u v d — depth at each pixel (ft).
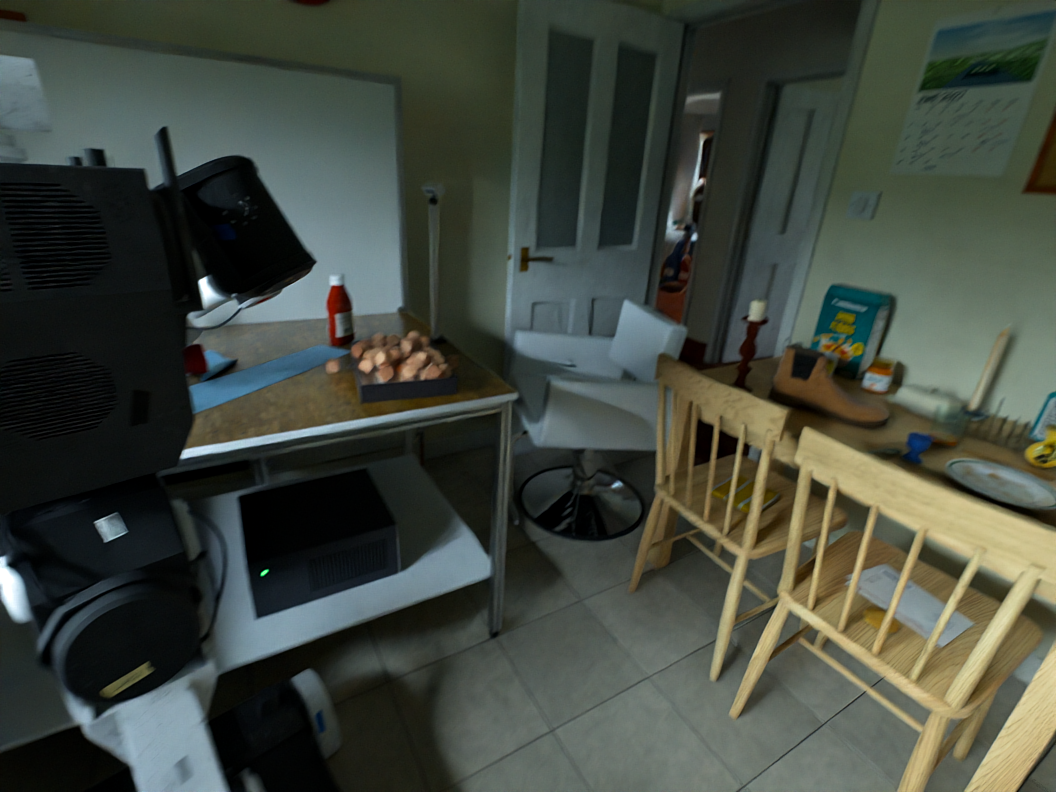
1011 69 4.600
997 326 4.965
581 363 7.621
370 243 6.003
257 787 2.967
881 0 5.378
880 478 3.129
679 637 5.428
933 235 5.295
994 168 4.793
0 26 3.995
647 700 4.747
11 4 4.607
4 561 1.546
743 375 5.199
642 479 8.277
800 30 10.576
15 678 3.819
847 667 5.197
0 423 1.406
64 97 4.348
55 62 4.251
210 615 4.440
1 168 1.248
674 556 6.608
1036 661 5.054
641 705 4.698
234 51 5.482
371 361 4.169
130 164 4.709
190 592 1.844
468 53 6.640
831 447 3.380
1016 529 2.658
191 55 4.634
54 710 3.618
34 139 4.349
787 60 10.893
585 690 4.805
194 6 5.204
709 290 13.512
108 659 1.570
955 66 4.929
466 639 5.259
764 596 5.149
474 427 8.805
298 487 5.255
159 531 1.796
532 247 7.439
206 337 5.139
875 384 5.387
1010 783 3.503
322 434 3.594
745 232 12.721
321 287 5.908
